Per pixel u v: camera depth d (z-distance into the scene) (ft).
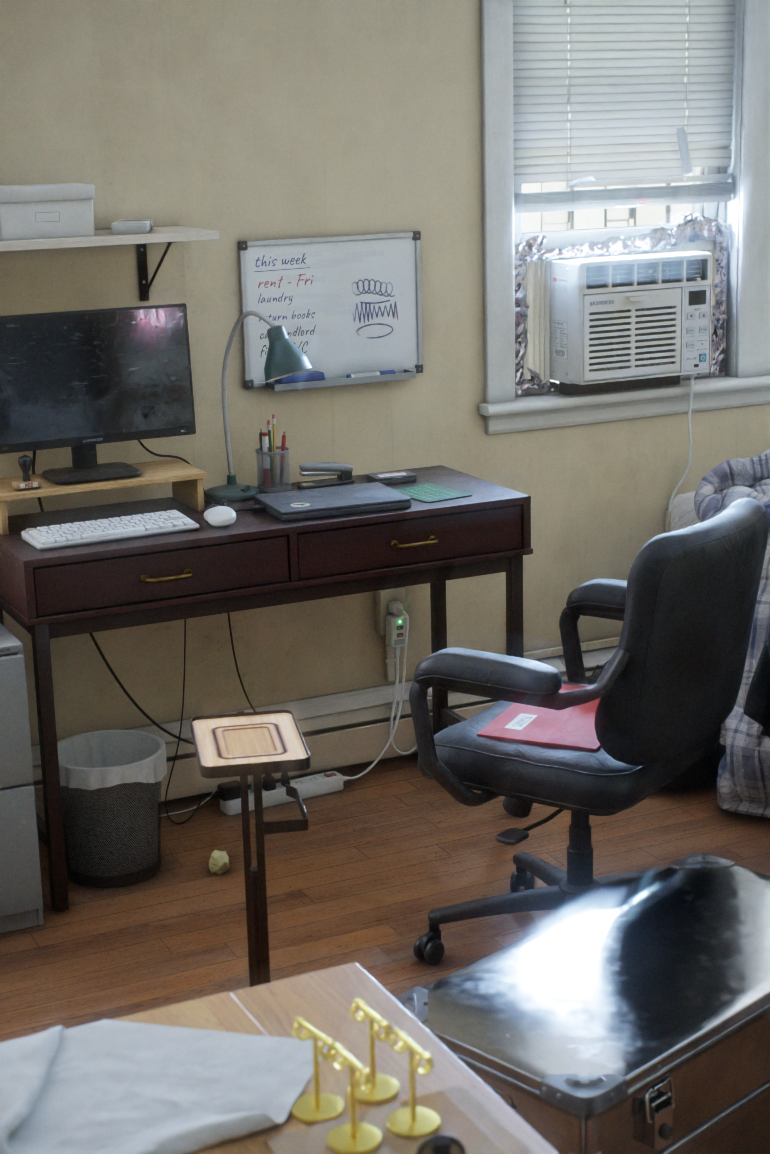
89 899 13.303
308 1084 5.985
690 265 16.170
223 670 15.146
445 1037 8.895
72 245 13.017
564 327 15.740
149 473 13.693
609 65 15.622
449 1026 8.983
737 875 10.641
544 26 15.274
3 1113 5.764
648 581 10.489
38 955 12.442
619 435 16.360
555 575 16.375
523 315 15.796
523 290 15.746
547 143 15.520
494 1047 8.774
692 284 15.883
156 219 14.093
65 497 14.244
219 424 14.673
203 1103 5.878
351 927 12.739
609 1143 8.510
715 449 16.850
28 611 12.485
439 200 15.102
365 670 15.731
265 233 14.503
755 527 11.142
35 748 14.526
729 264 16.613
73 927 12.854
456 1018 9.060
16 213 12.969
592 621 16.656
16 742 12.477
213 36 13.988
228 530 13.137
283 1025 6.371
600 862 13.721
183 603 12.954
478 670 10.915
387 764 15.869
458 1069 6.053
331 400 15.056
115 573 12.716
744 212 16.382
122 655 14.728
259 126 14.296
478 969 9.565
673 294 15.816
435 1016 9.085
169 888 13.454
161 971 12.163
